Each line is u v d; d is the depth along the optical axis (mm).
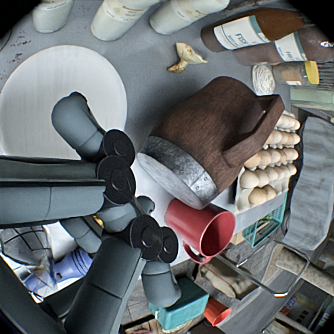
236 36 239
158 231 74
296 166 2480
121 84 134
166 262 74
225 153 197
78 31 192
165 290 71
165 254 75
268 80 386
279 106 202
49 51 96
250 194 442
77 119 59
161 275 72
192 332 1971
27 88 98
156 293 70
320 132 1900
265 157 400
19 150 106
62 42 186
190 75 307
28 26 146
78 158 132
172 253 78
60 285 266
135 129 281
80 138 62
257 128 188
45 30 156
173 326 1267
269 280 3293
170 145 205
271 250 2706
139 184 307
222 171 211
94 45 212
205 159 201
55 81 108
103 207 65
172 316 1212
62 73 109
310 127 2038
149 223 72
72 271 233
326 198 1822
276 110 199
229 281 1364
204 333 1921
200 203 225
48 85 106
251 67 387
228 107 220
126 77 252
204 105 218
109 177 62
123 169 68
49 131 116
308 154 2027
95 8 189
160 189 330
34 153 113
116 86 132
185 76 302
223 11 448
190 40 287
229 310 1858
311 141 2000
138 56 251
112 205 62
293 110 2111
